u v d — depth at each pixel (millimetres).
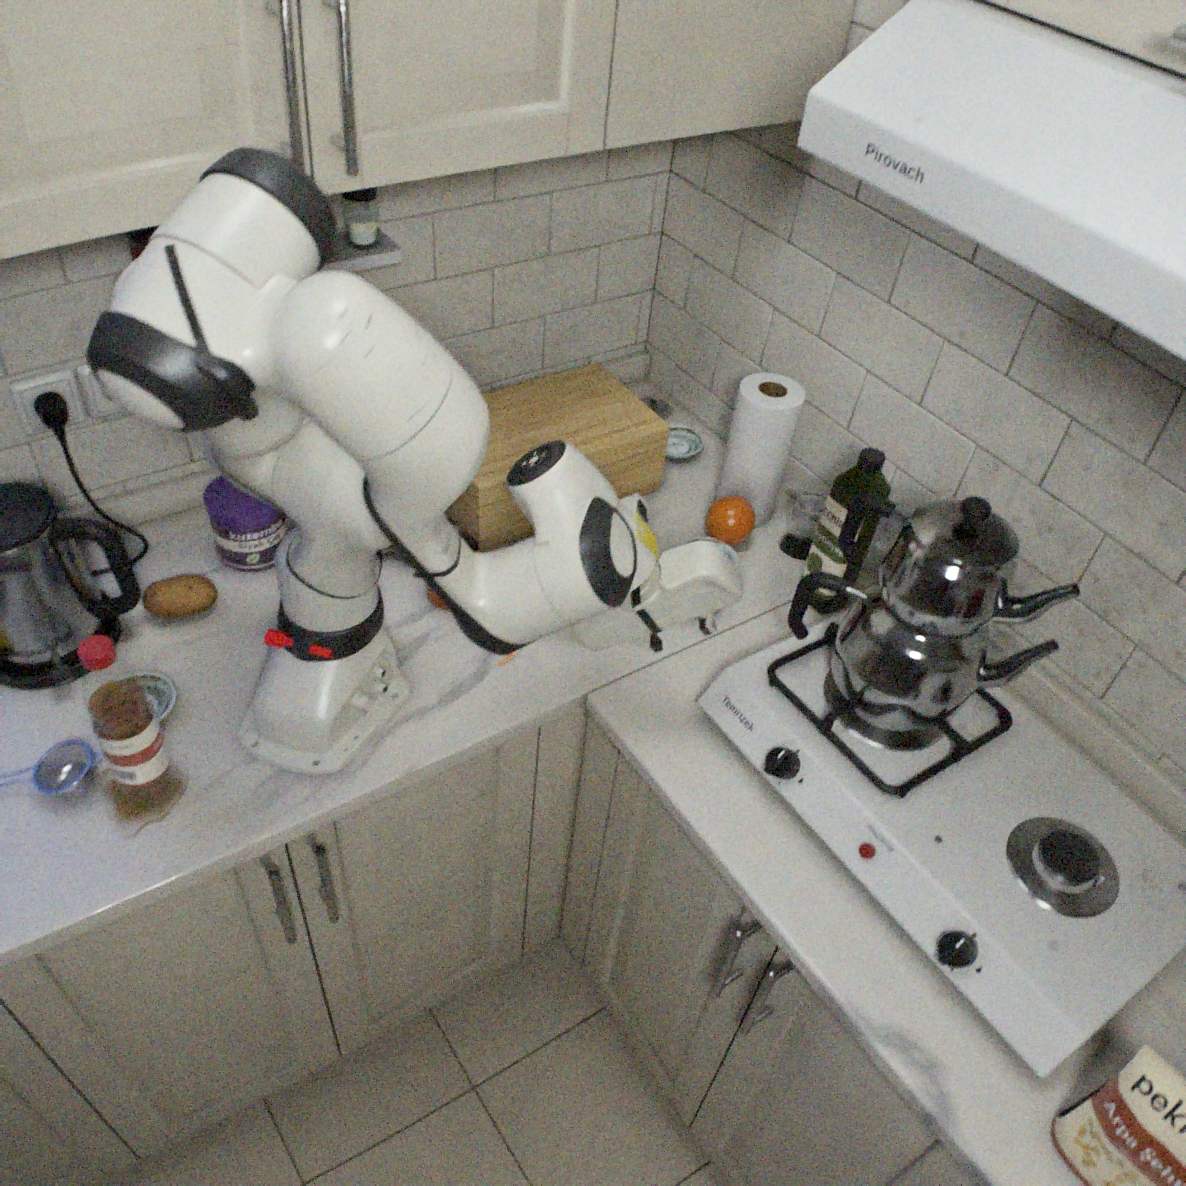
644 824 1374
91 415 1309
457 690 1260
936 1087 945
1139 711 1207
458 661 1296
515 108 1042
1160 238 572
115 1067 1290
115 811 1093
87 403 1296
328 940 1386
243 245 673
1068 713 1273
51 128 800
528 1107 1742
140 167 867
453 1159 1667
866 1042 985
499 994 1887
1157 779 1187
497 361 1652
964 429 1291
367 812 1249
